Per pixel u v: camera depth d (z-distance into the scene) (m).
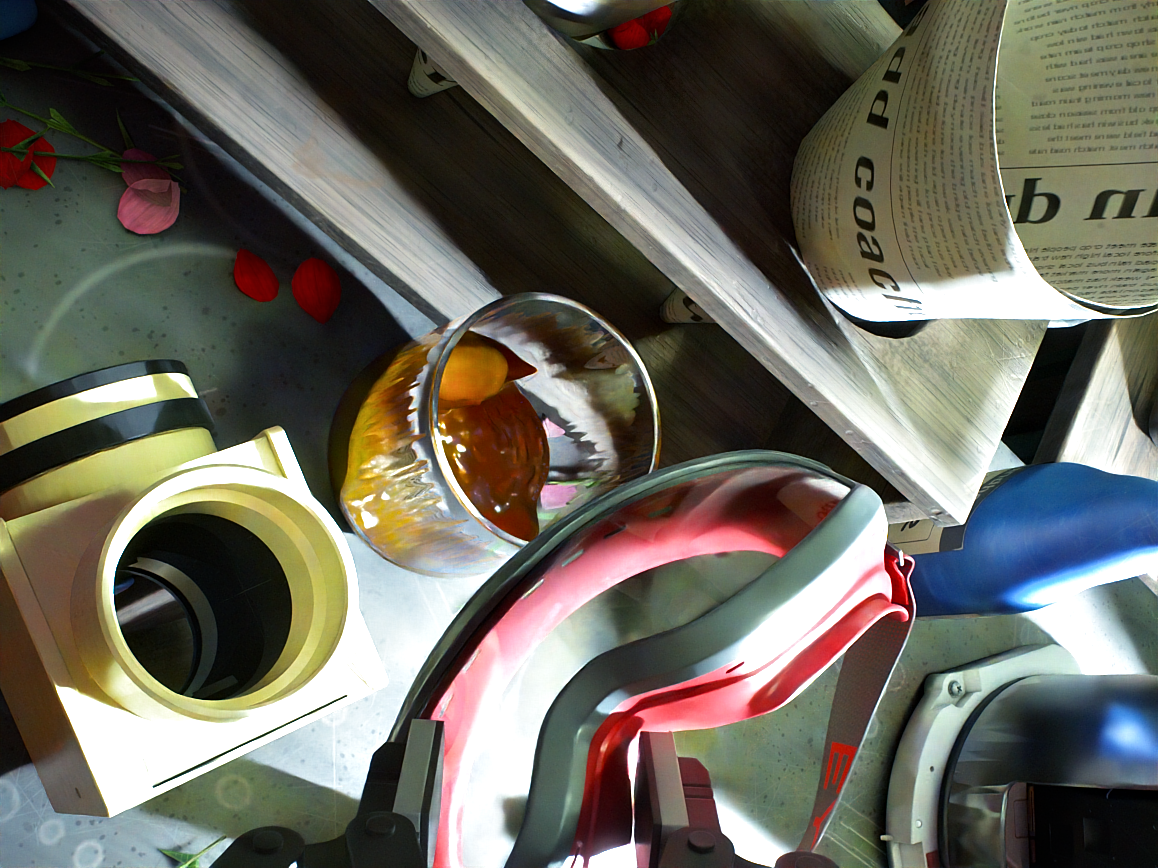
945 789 0.555
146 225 0.419
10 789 0.383
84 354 0.406
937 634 0.593
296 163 0.437
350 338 0.454
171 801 0.407
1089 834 0.537
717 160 0.376
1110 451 0.704
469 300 0.467
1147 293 0.347
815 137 0.380
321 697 0.350
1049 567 0.483
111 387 0.338
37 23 0.409
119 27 0.410
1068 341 1.717
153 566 0.386
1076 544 0.476
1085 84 0.383
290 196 0.441
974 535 0.500
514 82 0.342
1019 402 1.718
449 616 0.464
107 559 0.293
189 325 0.425
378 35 0.458
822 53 0.403
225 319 0.431
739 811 0.524
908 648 0.583
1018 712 0.551
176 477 0.305
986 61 0.290
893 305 0.379
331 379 0.449
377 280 0.462
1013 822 0.555
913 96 0.320
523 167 0.485
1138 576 0.721
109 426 0.335
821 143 0.374
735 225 0.377
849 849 0.553
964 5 0.302
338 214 0.444
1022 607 0.500
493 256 0.475
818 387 0.389
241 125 0.428
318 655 0.325
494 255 0.475
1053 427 0.701
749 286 0.378
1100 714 0.518
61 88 0.411
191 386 0.367
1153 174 0.373
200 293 0.428
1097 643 0.652
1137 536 0.465
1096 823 0.533
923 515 0.433
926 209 0.326
